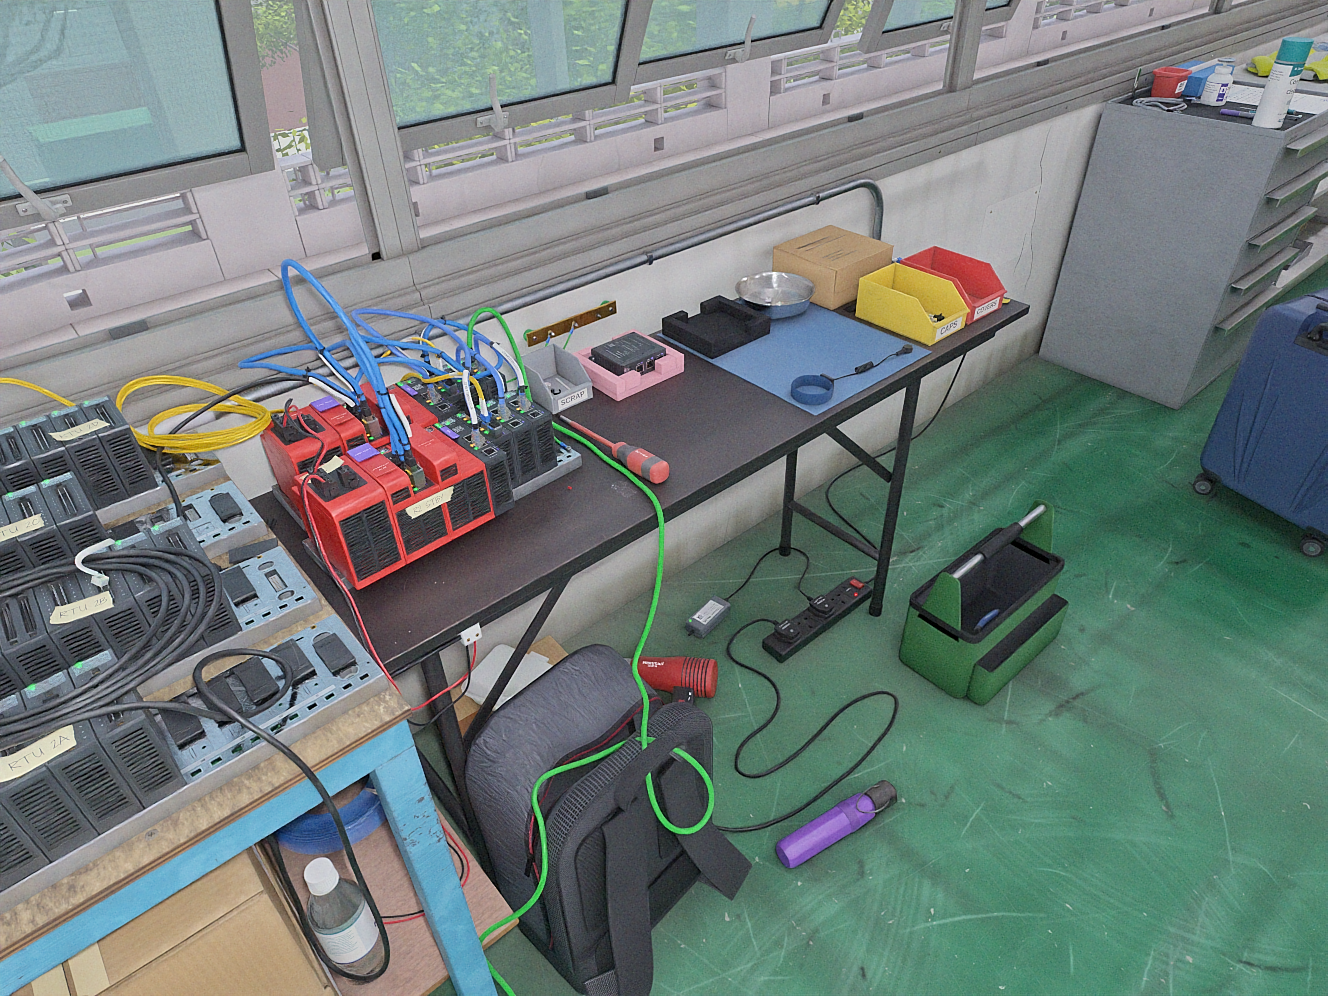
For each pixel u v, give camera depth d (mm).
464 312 1350
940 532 2164
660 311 1640
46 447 938
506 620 1745
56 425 958
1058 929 1374
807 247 1656
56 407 1061
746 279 1645
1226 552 2075
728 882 1324
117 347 1084
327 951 1021
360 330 1248
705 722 1225
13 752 616
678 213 1584
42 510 833
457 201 2756
